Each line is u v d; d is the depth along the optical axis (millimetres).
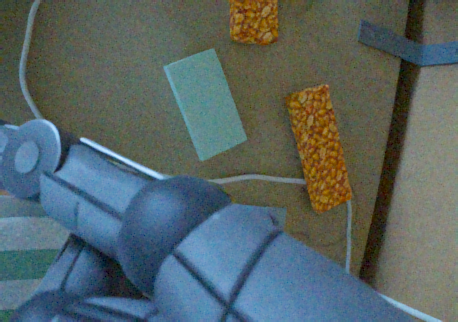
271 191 375
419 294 388
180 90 321
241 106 353
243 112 354
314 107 361
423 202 404
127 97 315
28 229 289
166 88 326
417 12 442
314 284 60
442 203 381
